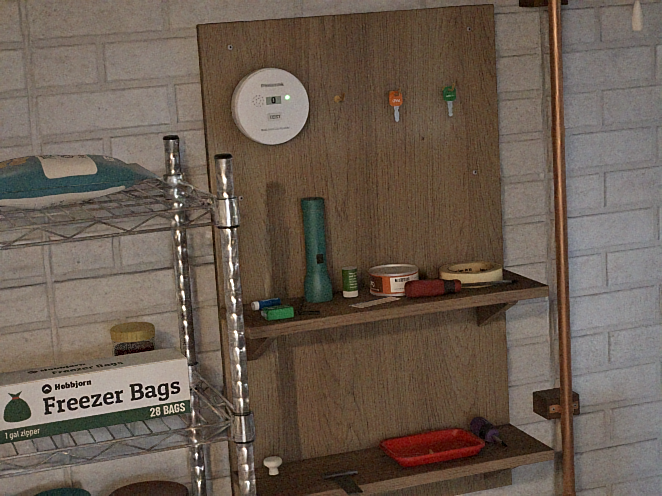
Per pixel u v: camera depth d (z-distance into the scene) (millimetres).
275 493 2361
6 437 2052
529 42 2586
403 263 2527
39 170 2054
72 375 2074
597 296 2715
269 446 2495
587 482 2773
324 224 2466
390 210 2503
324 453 2533
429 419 2592
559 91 2530
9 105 2295
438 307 2374
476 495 2694
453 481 2629
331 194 2461
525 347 2680
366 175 2478
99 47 2333
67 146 2336
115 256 2396
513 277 2516
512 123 2599
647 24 2661
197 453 2430
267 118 2358
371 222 2494
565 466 2660
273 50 2387
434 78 2492
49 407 2068
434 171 2520
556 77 2525
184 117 2394
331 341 2504
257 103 2348
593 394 2746
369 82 2453
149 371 2114
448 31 2487
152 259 2413
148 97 2368
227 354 2443
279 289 2457
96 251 2379
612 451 2781
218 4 2383
